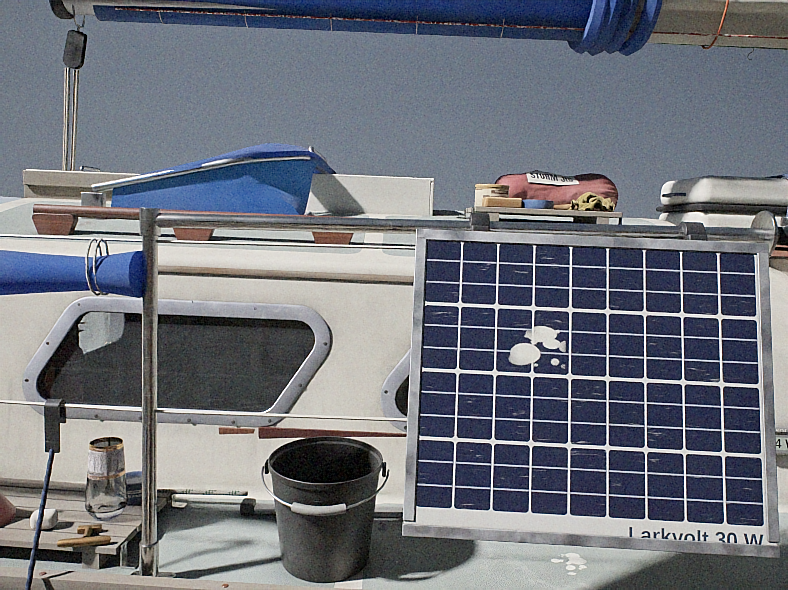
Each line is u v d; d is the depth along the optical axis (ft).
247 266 5.079
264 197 5.912
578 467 3.217
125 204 5.911
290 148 6.231
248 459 5.000
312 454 4.312
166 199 5.909
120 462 4.238
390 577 3.930
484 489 3.214
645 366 3.284
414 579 3.916
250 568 3.986
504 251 3.394
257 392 5.056
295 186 6.222
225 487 4.984
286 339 5.075
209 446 5.008
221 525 4.463
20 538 3.973
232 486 4.987
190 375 5.068
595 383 3.278
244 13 7.539
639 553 4.242
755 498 3.172
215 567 3.988
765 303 3.307
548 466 3.222
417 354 3.317
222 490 4.711
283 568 3.994
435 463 3.239
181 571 3.940
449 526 3.190
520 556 4.178
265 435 5.004
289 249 5.329
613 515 3.178
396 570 4.001
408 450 3.245
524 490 3.208
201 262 5.086
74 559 4.034
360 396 5.018
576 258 3.378
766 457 3.192
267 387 5.058
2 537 3.976
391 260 5.187
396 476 4.985
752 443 3.212
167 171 5.869
